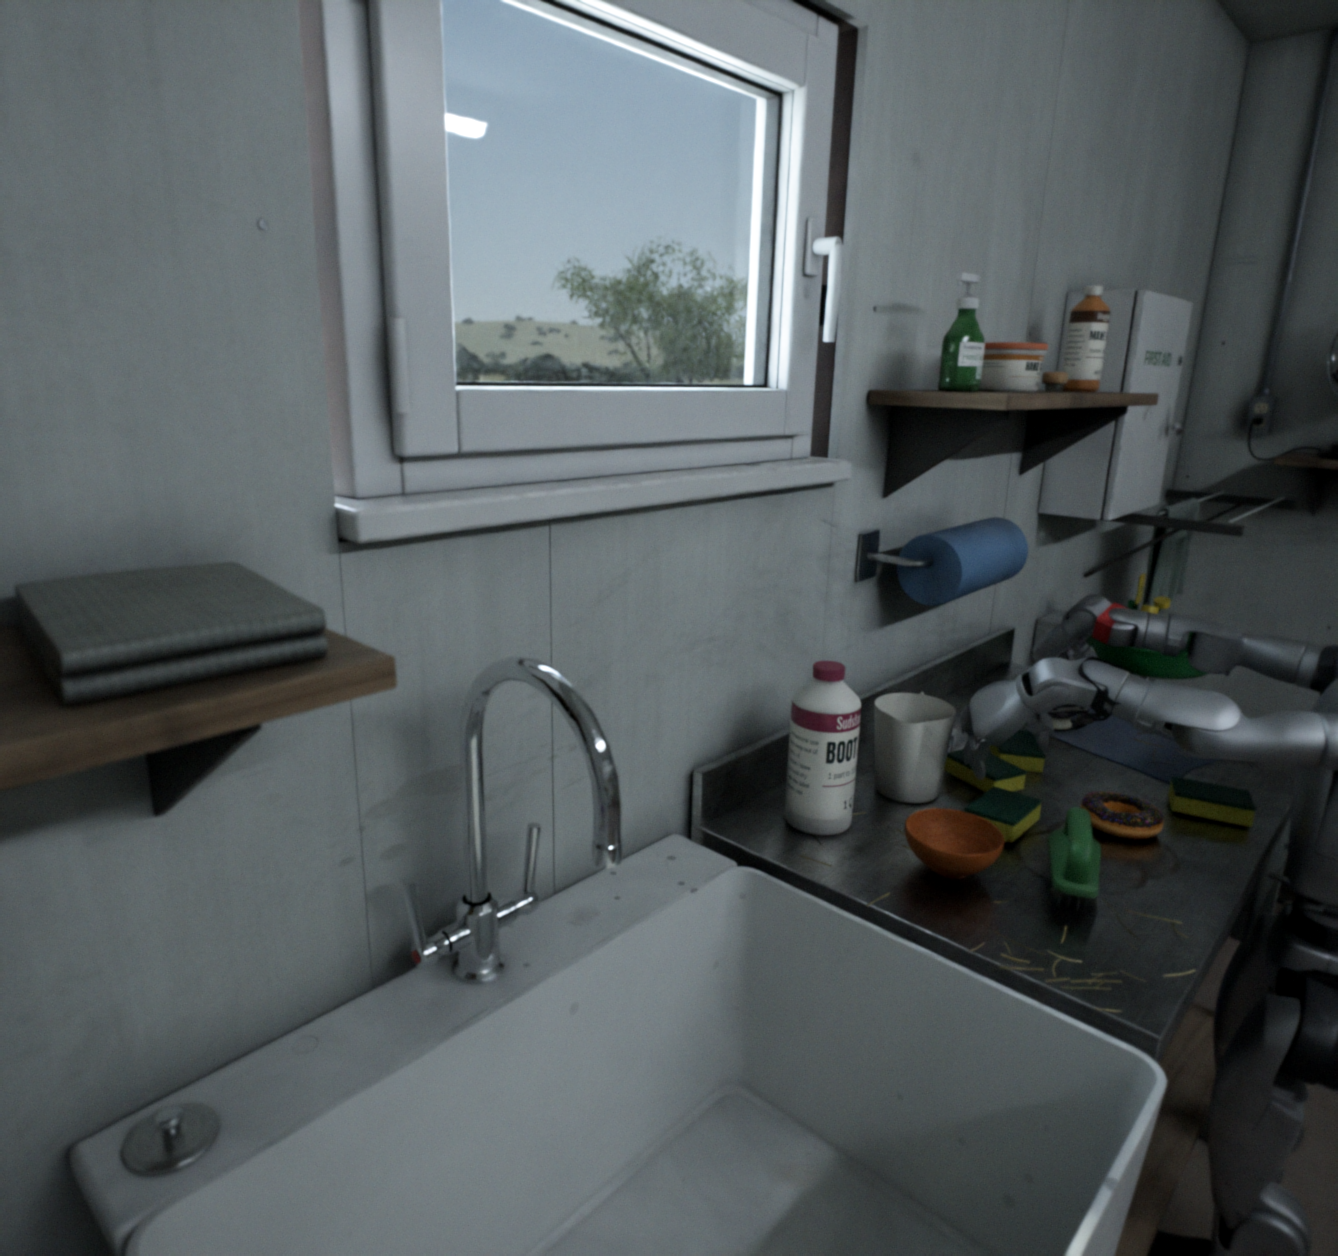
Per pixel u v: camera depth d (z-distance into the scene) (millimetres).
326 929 851
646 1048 1050
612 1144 1028
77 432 624
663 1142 1095
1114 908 1061
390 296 784
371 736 845
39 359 600
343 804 838
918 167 1352
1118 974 942
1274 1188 1268
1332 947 1212
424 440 828
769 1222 996
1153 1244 1593
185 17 623
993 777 1327
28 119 571
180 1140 704
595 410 976
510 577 931
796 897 1081
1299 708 2659
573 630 1013
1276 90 2440
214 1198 681
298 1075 782
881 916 1047
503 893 1012
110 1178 679
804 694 1188
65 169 590
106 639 481
